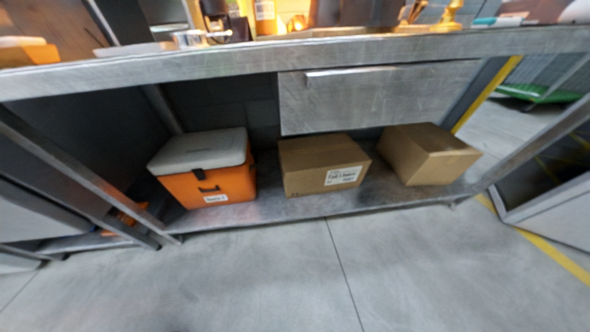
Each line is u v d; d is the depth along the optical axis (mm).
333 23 358
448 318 580
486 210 912
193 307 656
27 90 253
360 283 687
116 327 615
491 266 696
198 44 340
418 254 759
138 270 778
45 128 450
